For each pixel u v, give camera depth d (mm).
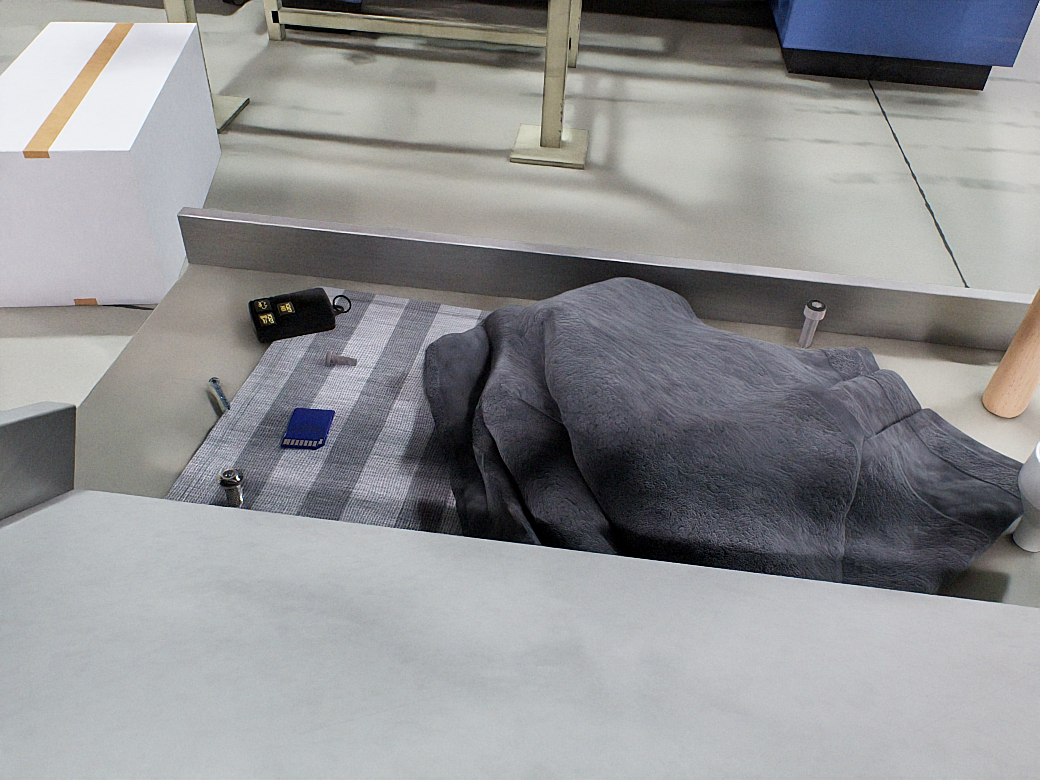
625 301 540
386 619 227
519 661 211
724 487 426
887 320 595
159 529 275
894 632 254
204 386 532
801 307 596
